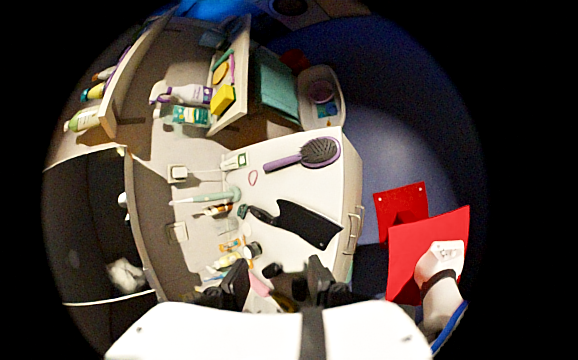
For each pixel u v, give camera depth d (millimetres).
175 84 343
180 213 476
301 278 365
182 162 457
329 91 832
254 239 510
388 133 659
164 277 426
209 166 543
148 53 166
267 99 577
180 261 482
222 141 567
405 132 554
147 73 228
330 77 732
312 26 587
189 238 510
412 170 587
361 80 642
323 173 294
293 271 400
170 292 439
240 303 81
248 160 461
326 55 728
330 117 907
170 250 451
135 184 336
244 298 91
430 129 375
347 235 410
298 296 361
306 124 932
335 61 706
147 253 373
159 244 417
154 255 401
